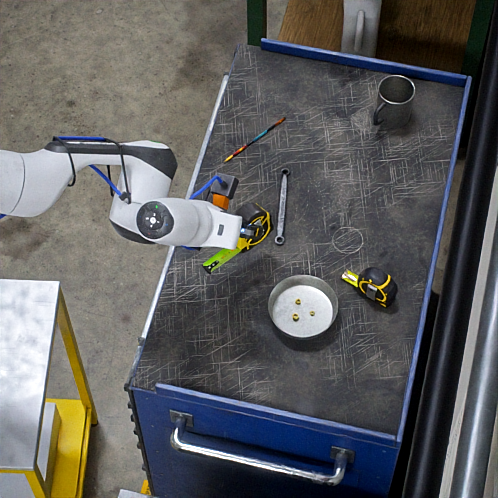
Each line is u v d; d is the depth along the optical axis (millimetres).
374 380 2524
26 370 2716
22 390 2692
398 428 2441
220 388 2518
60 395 3540
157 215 2235
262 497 2883
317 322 2576
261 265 2662
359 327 2585
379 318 2595
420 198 2745
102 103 4062
